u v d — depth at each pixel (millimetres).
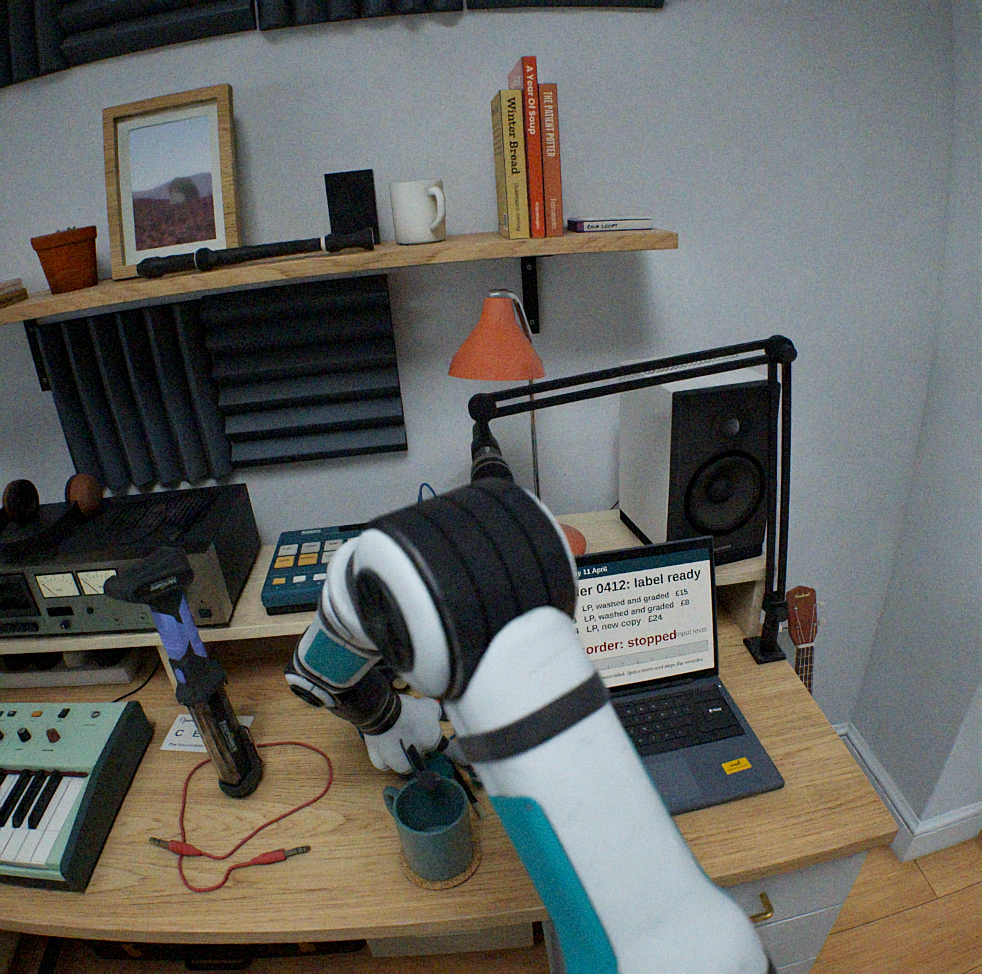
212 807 805
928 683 1295
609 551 918
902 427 1266
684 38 931
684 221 1057
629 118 980
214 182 881
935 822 1309
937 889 1268
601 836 301
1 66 802
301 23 857
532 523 342
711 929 292
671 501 939
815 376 1199
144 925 642
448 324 1091
